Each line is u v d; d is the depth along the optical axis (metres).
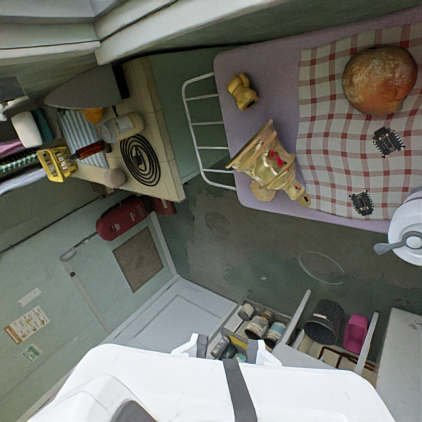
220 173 1.931
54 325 2.100
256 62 0.471
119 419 0.065
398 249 0.355
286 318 2.088
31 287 1.914
